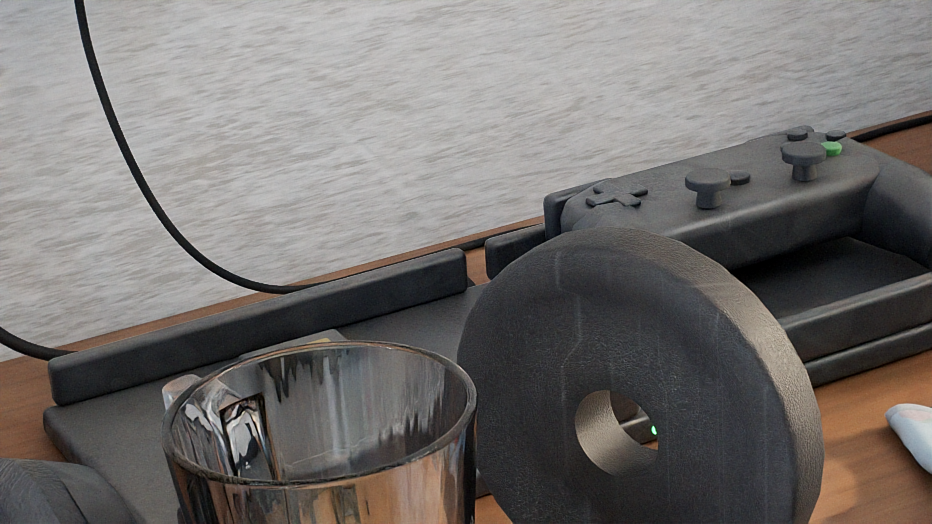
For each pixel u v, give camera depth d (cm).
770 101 106.1
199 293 95.0
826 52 106.7
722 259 86.0
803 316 81.5
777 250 87.2
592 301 67.2
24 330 91.8
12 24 87.2
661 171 89.7
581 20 99.6
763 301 87.0
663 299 65.2
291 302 85.8
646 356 66.7
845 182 87.9
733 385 64.9
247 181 94.4
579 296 67.4
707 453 66.7
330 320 86.8
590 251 66.2
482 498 77.2
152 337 83.5
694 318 64.8
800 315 81.6
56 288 91.8
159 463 78.4
